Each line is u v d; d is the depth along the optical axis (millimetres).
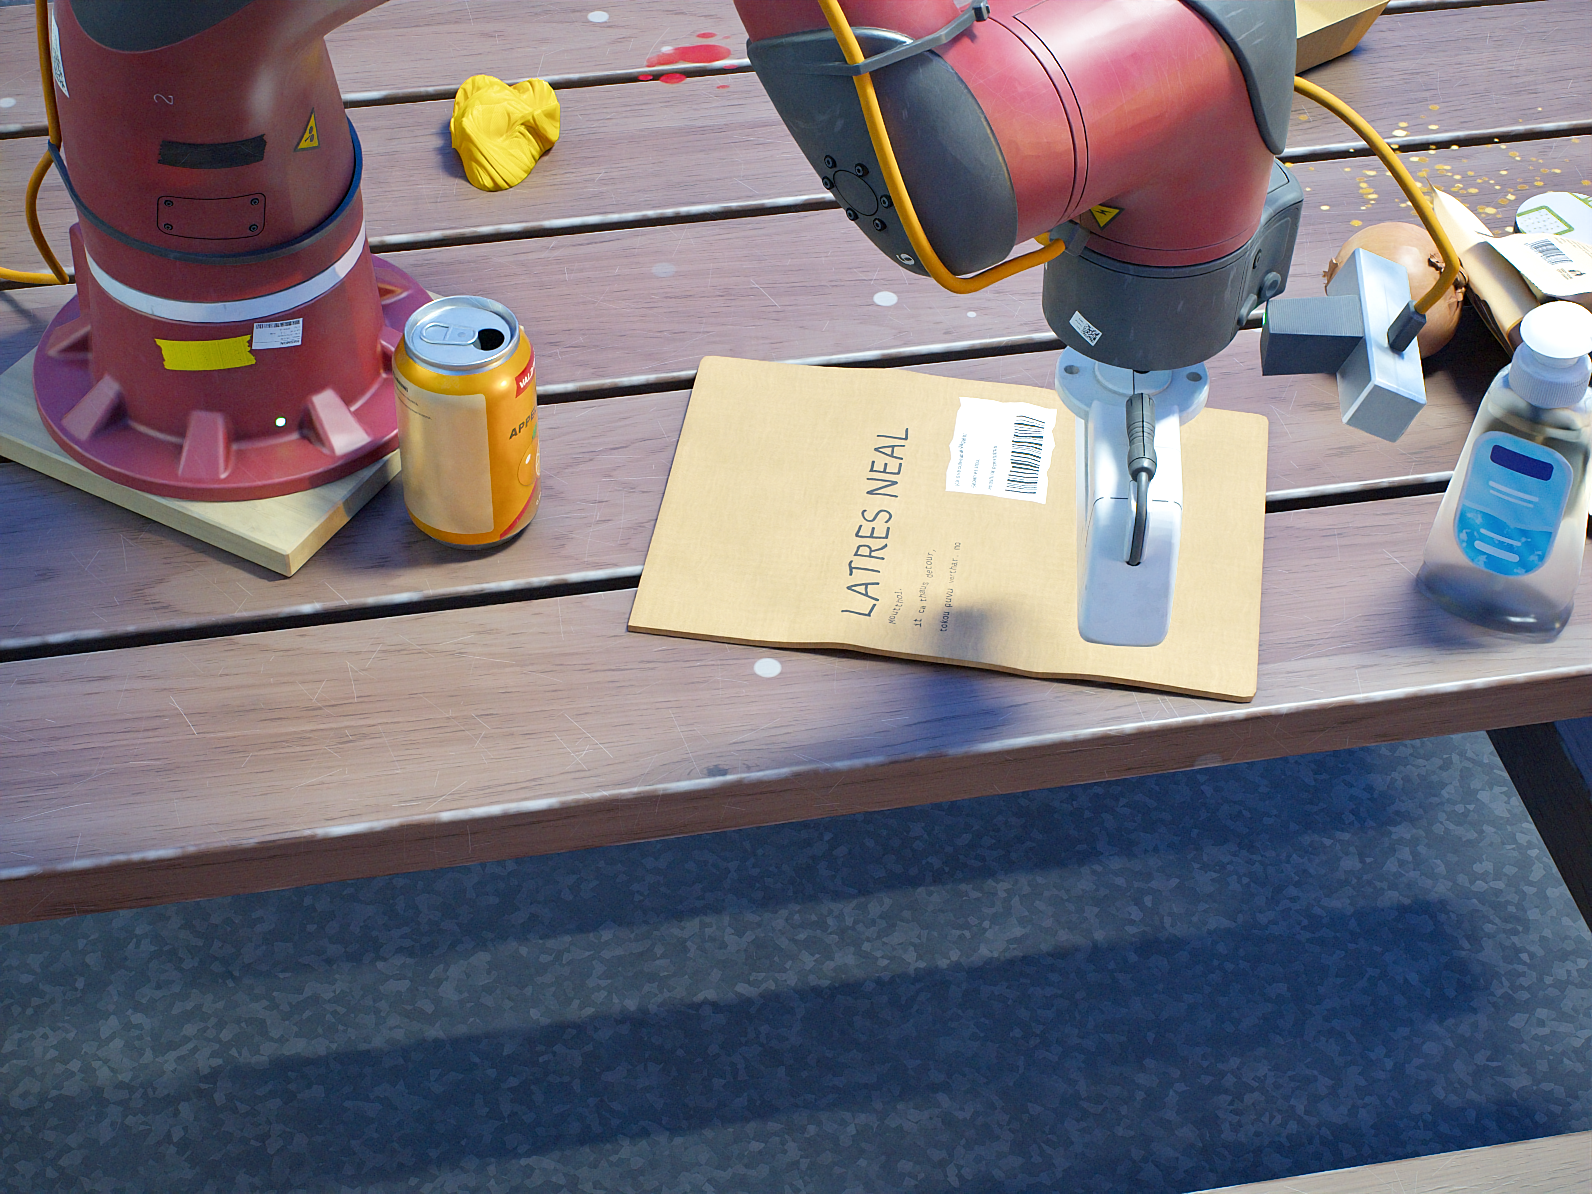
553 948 2156
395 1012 2108
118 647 1365
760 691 1337
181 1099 2046
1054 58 995
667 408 1488
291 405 1413
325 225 1367
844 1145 2029
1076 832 2253
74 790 1282
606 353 1521
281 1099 2048
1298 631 1375
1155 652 1353
